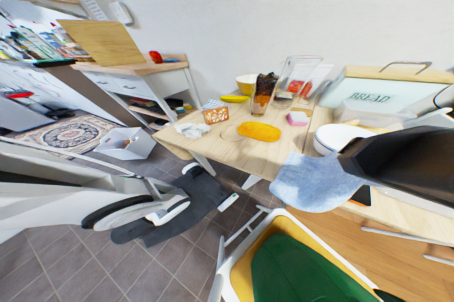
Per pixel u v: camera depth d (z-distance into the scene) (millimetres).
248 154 268
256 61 552
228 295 280
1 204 109
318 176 204
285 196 215
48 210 164
